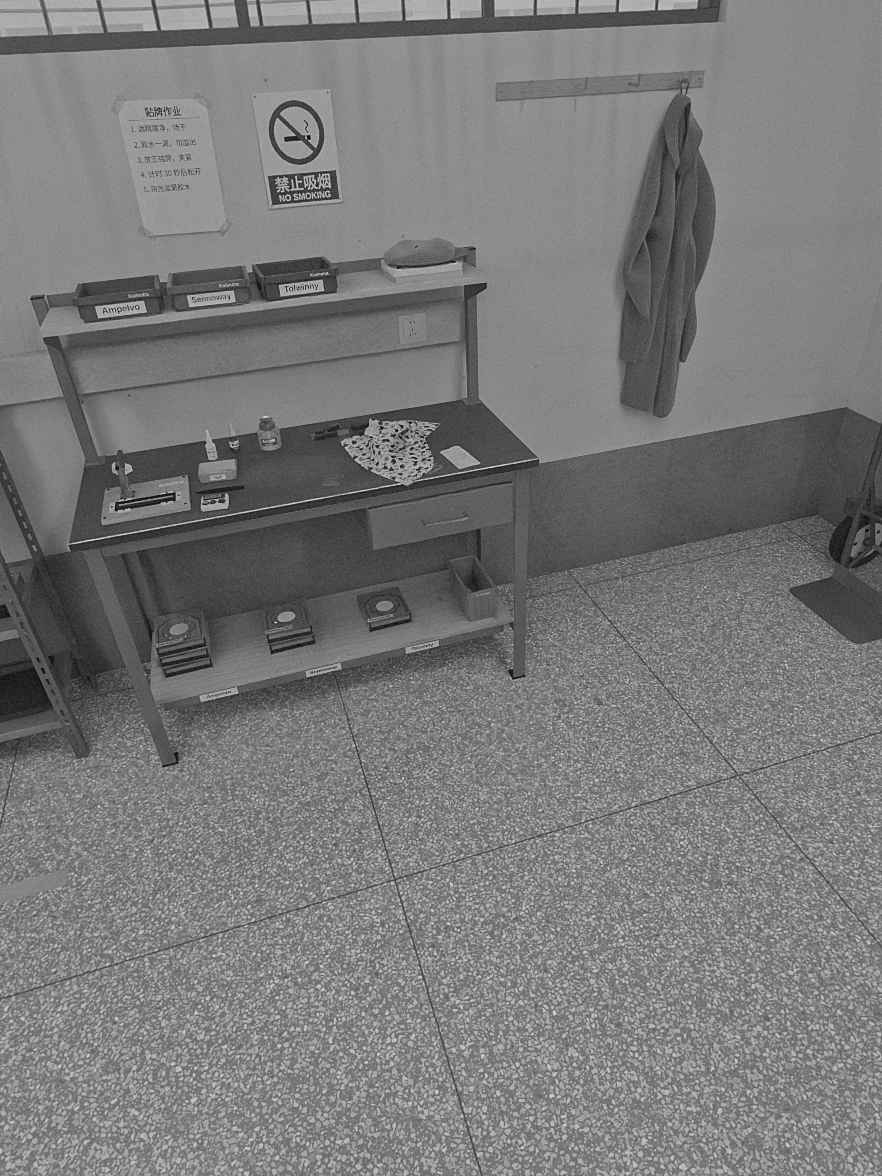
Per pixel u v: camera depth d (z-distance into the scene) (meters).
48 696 2.132
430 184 2.101
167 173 1.899
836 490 3.133
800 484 3.138
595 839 1.958
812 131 2.350
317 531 2.571
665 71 2.128
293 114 1.913
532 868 1.896
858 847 1.902
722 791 2.066
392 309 2.211
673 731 2.258
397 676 2.521
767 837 1.939
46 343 1.779
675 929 1.746
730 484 3.021
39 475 2.201
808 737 2.214
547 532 2.871
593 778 2.124
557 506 2.820
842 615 2.674
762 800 2.035
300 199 2.019
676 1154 1.388
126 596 2.485
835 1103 1.444
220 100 1.855
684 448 2.855
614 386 2.624
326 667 2.331
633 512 2.946
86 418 2.156
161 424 2.228
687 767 2.142
